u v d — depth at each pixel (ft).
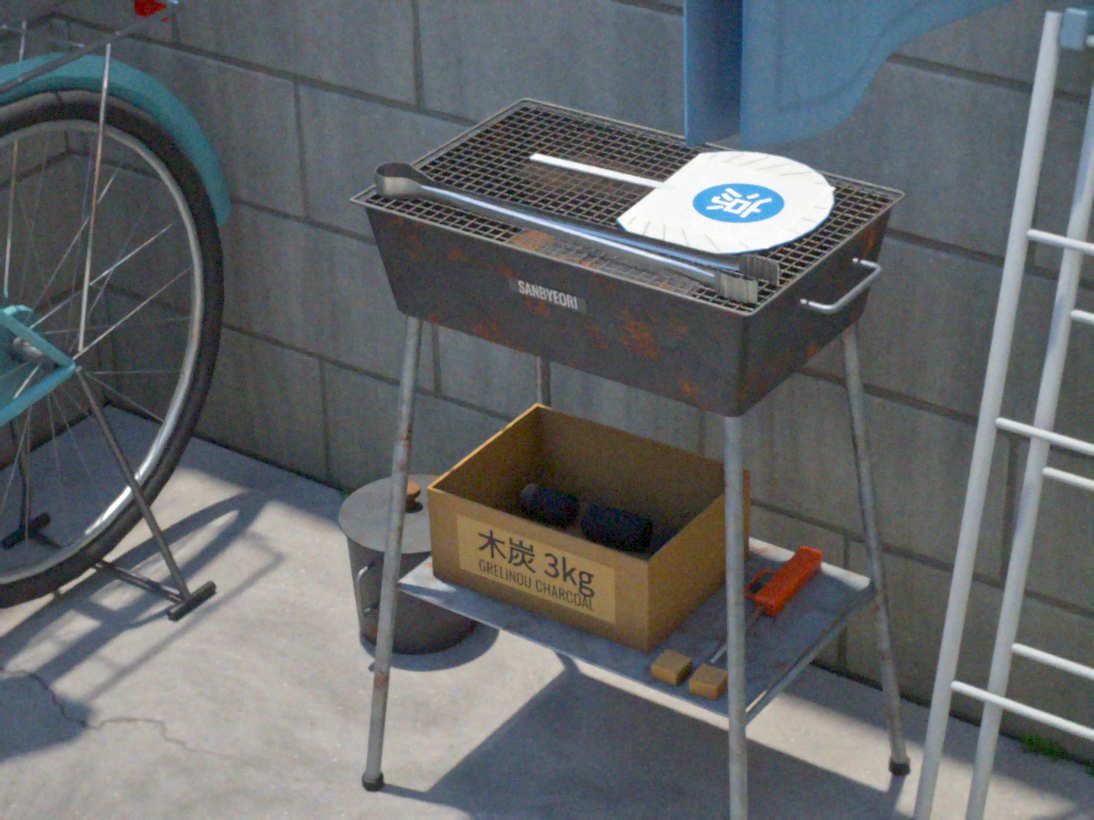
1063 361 7.952
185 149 10.033
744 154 8.050
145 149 9.794
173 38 10.228
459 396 10.155
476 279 7.749
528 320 7.715
